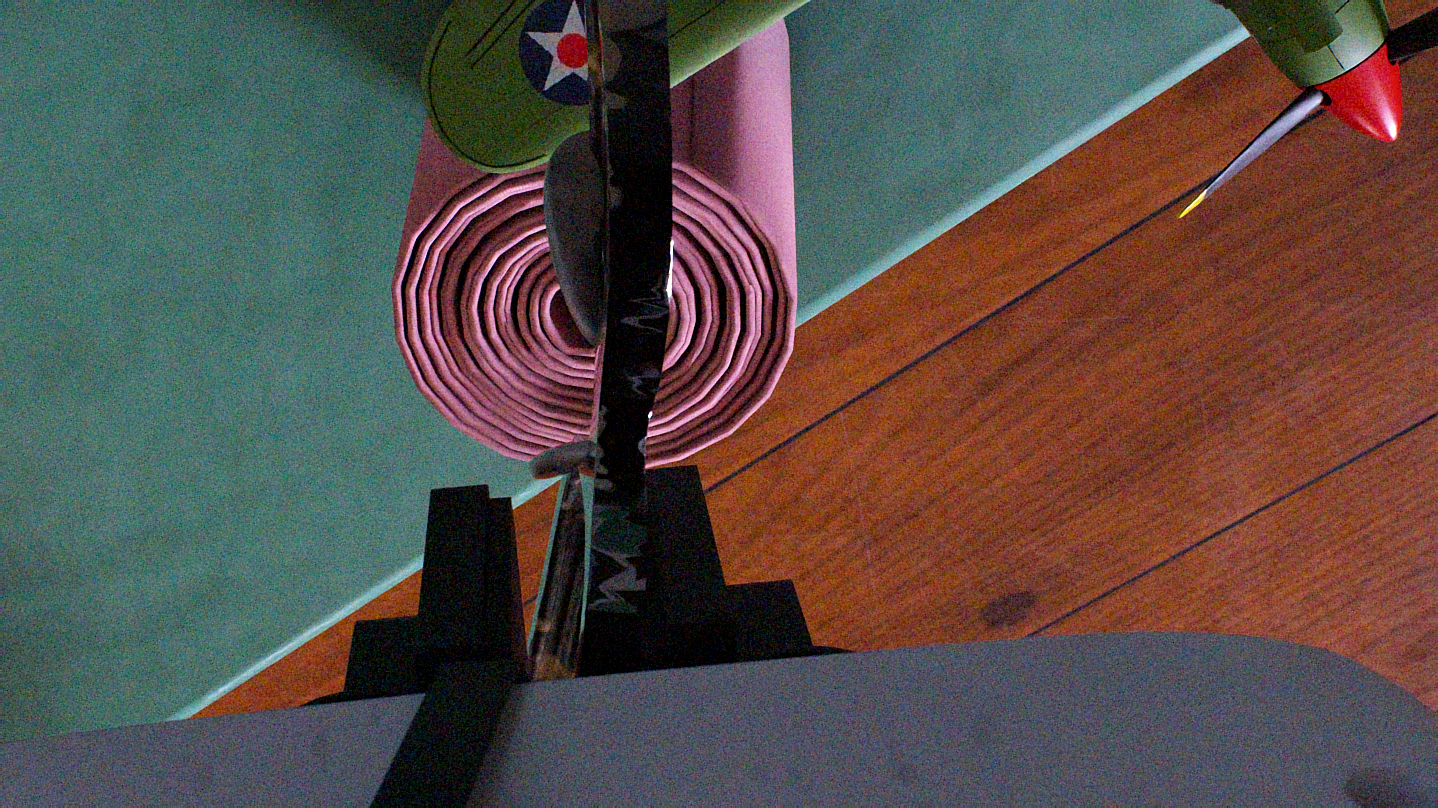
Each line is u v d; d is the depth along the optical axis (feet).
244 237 1.211
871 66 1.144
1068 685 0.425
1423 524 4.592
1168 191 4.115
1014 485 4.541
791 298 0.959
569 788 0.396
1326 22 0.684
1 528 1.339
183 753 0.424
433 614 0.584
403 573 1.360
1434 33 0.696
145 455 1.304
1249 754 0.397
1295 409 4.416
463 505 0.661
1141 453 4.487
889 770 0.396
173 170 1.186
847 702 0.423
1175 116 4.020
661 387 0.993
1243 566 4.666
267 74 1.151
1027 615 4.756
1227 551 4.642
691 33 0.756
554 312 0.983
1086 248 4.192
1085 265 4.215
